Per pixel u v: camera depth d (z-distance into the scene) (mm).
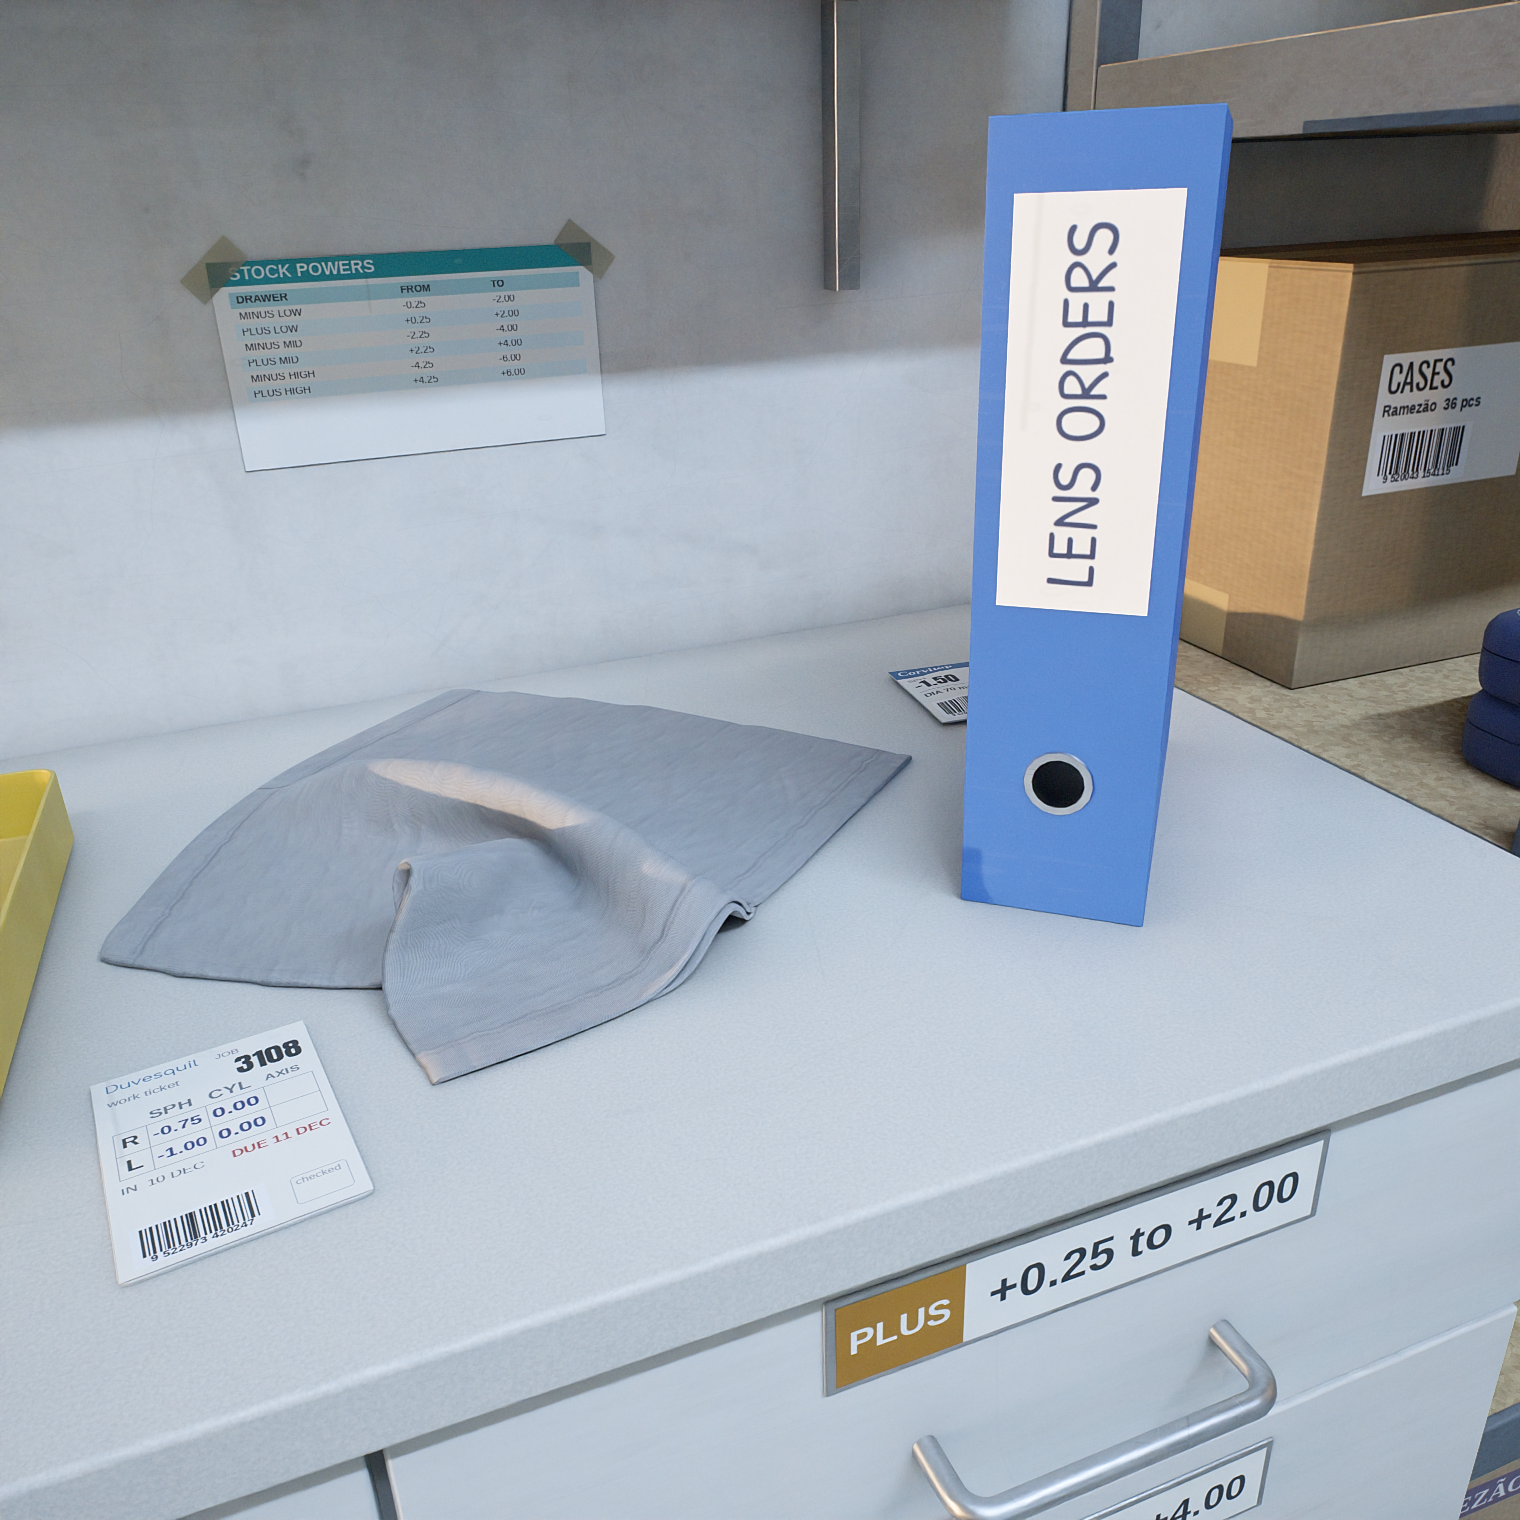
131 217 660
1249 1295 503
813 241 794
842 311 817
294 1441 339
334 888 572
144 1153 419
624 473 805
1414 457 769
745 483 837
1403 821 600
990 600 493
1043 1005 479
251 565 744
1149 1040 457
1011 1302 447
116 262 665
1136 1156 423
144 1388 338
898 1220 392
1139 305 433
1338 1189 498
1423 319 733
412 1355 345
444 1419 355
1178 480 451
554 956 514
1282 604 799
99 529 708
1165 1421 514
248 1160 414
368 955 520
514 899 535
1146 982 490
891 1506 469
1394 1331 553
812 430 840
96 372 680
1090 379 448
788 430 834
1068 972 498
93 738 748
